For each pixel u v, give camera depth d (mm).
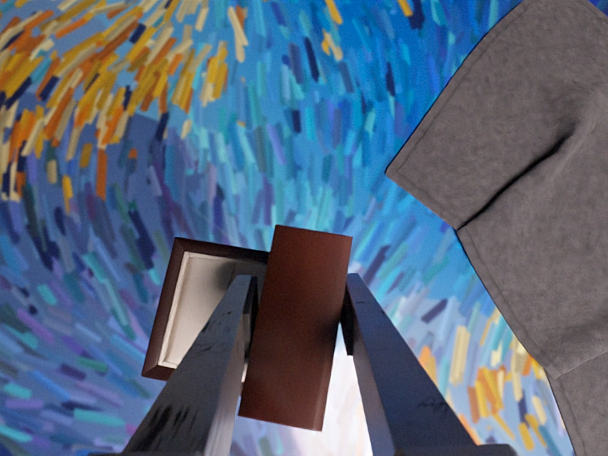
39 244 480
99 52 519
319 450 459
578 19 552
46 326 467
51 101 507
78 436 451
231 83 520
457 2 552
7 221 483
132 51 521
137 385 462
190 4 535
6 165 493
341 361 475
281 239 153
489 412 473
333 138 515
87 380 460
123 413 456
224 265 203
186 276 203
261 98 519
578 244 504
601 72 540
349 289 160
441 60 538
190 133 508
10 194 488
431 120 520
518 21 546
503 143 519
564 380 478
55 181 492
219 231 492
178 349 195
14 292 471
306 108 520
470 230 489
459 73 531
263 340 145
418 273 494
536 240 502
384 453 95
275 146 510
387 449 92
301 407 139
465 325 487
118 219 489
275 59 528
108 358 465
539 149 520
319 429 138
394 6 547
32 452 446
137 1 532
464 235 490
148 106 511
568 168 515
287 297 148
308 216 499
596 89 521
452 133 518
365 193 506
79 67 515
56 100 507
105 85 513
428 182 507
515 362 483
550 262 499
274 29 534
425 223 504
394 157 515
